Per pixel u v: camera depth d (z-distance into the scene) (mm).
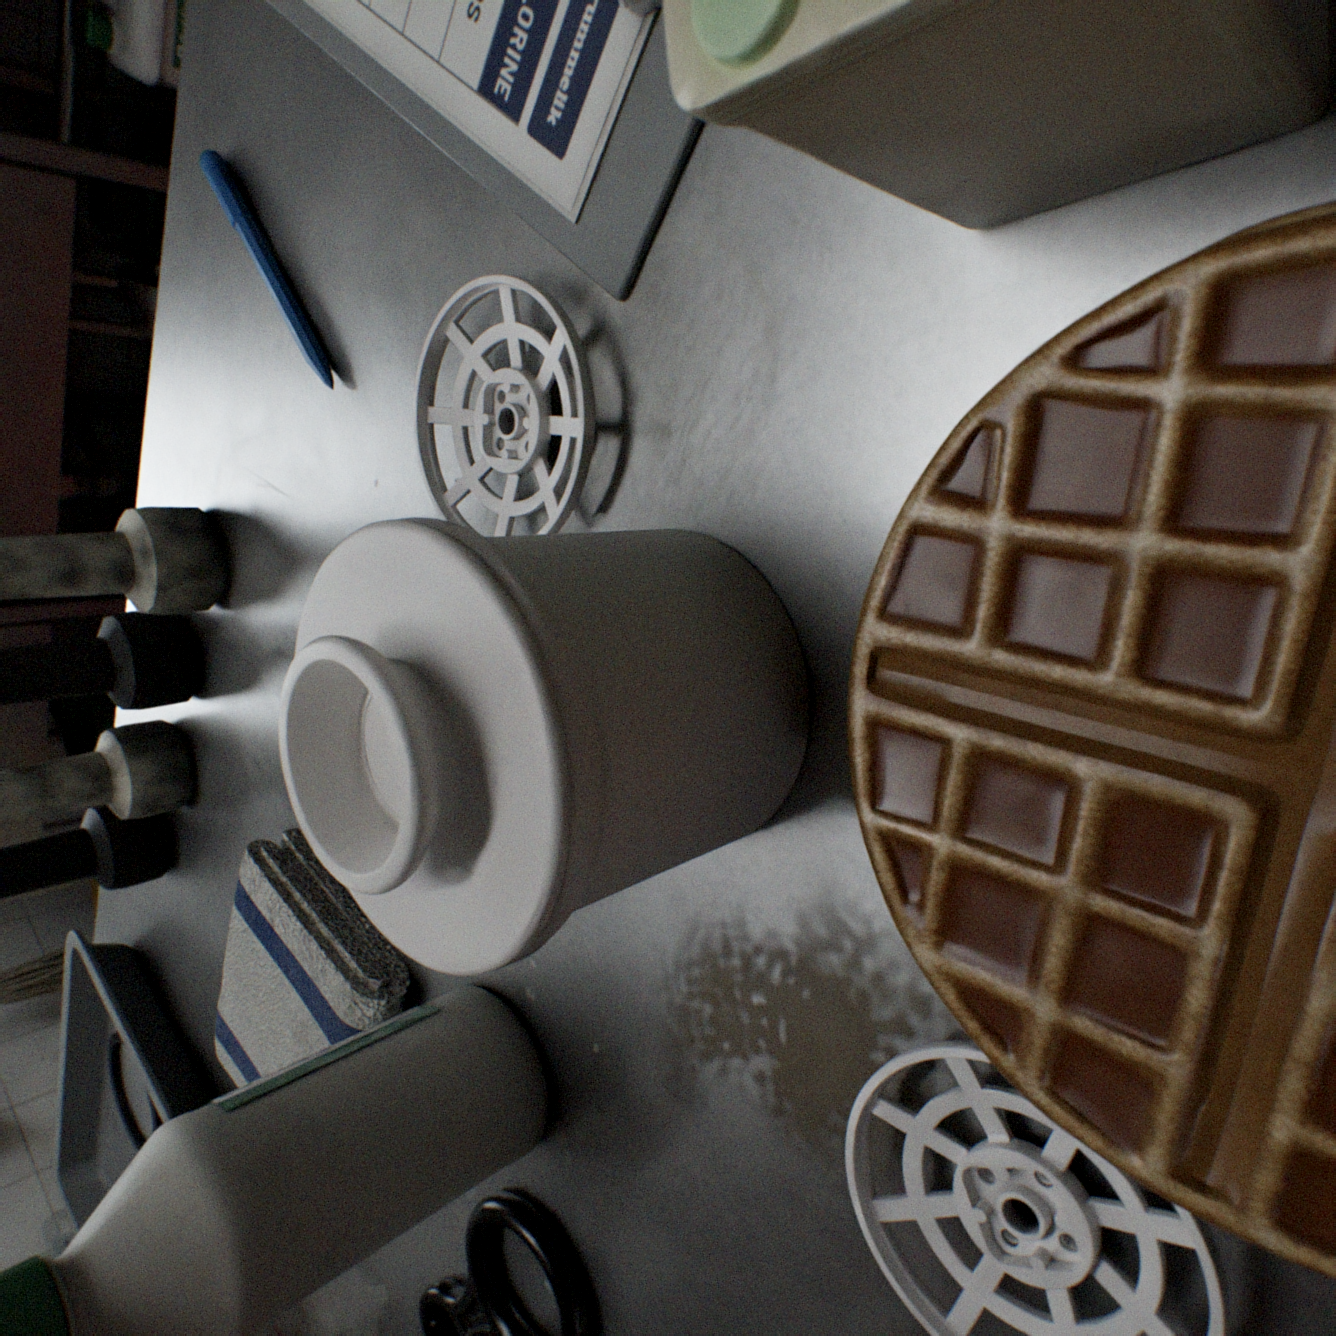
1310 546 145
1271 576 149
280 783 490
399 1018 362
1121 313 158
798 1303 294
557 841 188
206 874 578
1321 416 142
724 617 240
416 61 323
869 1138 266
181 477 518
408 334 359
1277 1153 160
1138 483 160
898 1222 264
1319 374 142
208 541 484
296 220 401
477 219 322
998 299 209
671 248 268
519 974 370
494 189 309
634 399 286
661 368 277
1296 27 140
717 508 271
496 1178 403
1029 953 186
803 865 268
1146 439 159
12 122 1606
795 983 276
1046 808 180
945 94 144
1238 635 154
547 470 307
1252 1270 202
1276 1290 200
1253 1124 164
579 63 274
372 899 241
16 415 1625
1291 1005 157
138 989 665
